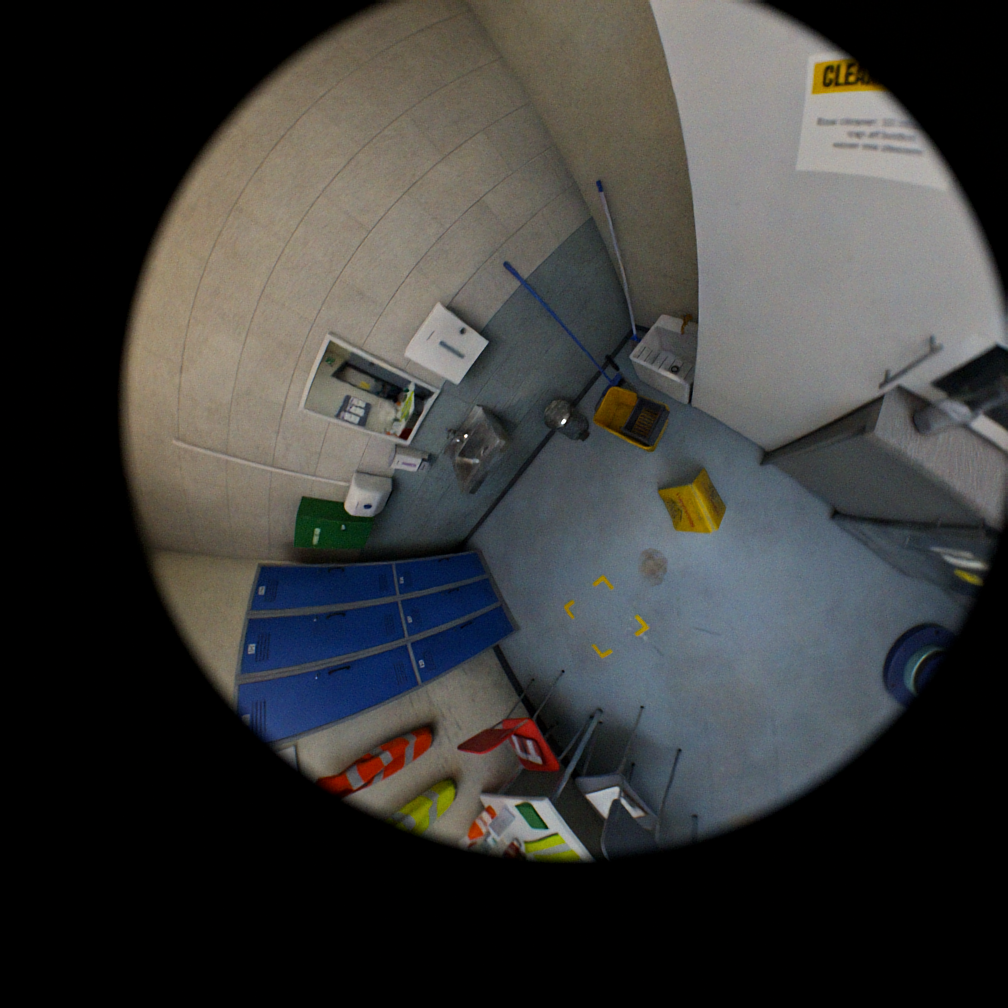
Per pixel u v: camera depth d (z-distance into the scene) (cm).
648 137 40.0
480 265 78.2
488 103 35.1
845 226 12.1
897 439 17.5
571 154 61.0
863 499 35.5
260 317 30.3
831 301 22.1
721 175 20.2
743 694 41.4
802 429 54.4
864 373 23.6
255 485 42.8
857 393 27.6
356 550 101.2
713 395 92.5
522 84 33.6
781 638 47.9
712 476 106.4
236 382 29.7
